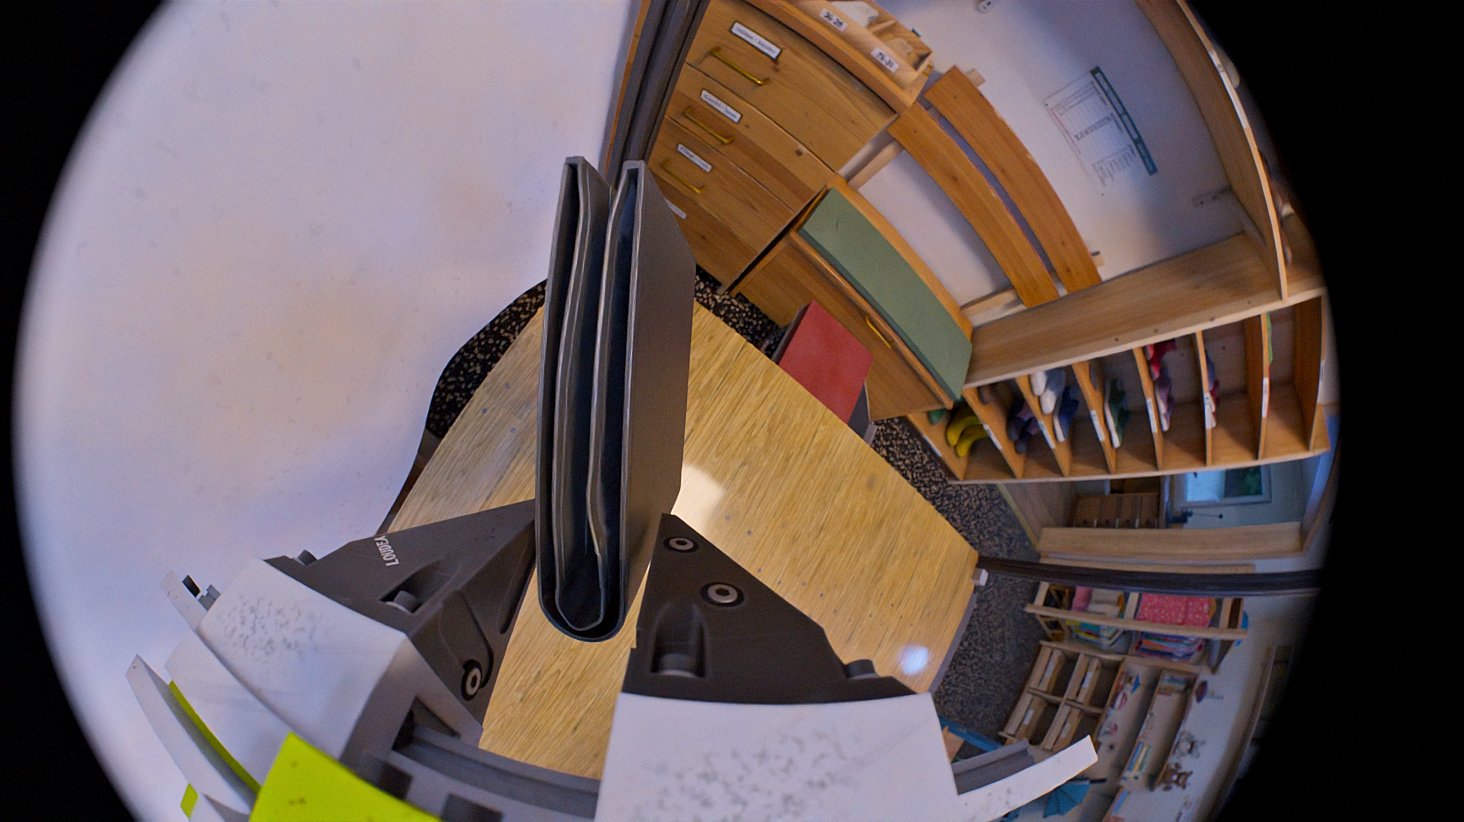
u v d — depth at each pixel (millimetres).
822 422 374
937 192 861
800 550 351
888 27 460
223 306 60
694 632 57
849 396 934
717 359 348
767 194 795
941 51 507
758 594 67
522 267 266
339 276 114
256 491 98
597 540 79
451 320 238
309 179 70
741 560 333
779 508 349
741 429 347
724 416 343
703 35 506
